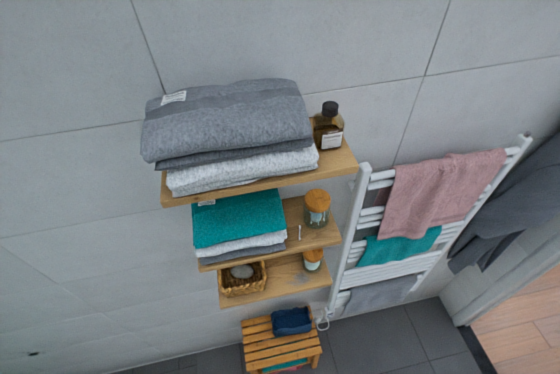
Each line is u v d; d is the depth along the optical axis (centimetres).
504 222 114.8
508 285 156.6
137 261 108.0
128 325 148.6
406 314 215.5
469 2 61.8
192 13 53.0
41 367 167.1
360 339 206.4
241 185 62.1
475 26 66.2
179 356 203.7
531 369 192.8
